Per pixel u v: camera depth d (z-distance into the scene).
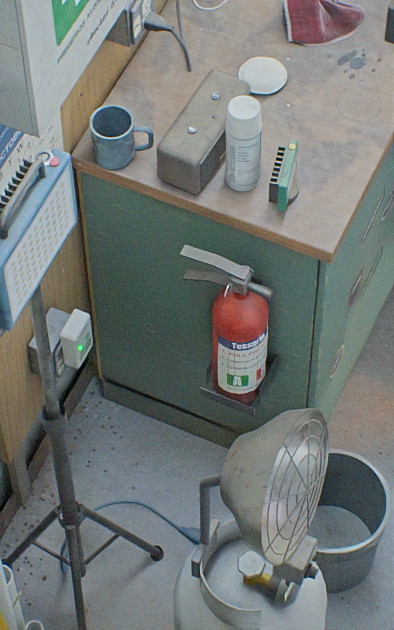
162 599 3.757
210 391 3.514
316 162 3.257
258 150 3.146
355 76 3.370
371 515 3.775
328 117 3.316
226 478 2.954
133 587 3.773
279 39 3.424
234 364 3.398
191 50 3.412
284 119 3.314
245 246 3.270
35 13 2.563
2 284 2.537
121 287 3.593
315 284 3.267
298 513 3.089
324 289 3.270
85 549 3.824
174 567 3.797
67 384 3.982
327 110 3.325
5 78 2.670
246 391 3.484
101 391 4.041
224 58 3.400
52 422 3.057
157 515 3.866
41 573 3.794
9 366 3.386
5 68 2.649
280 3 3.476
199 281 3.440
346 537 3.818
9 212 2.502
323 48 3.410
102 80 3.305
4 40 2.593
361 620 3.723
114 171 3.253
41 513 3.873
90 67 3.219
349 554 3.571
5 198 2.597
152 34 3.436
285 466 3.088
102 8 2.814
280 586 3.297
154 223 3.346
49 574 3.792
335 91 3.350
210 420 3.882
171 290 3.515
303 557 3.160
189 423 3.938
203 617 3.352
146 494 3.894
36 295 2.743
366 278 3.665
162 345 3.709
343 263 3.344
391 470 3.918
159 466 3.932
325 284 3.256
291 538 2.989
